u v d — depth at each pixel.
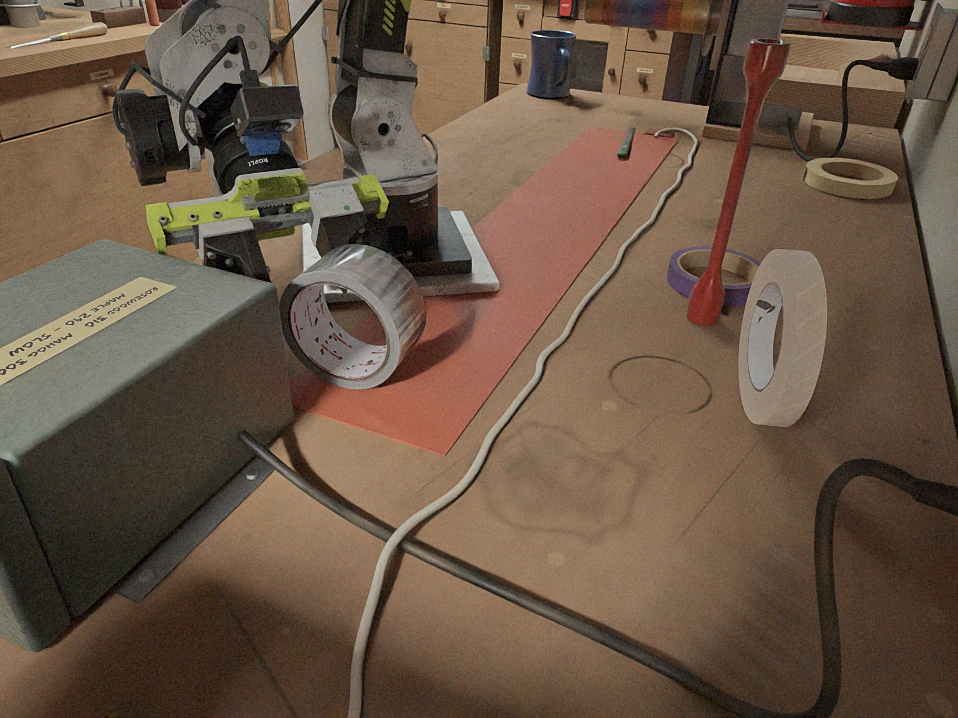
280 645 0.369
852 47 1.669
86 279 0.453
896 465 0.504
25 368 0.369
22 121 1.645
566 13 2.988
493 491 0.468
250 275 0.537
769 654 0.375
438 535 0.435
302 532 0.433
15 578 0.333
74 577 0.365
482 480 0.476
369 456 0.493
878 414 0.554
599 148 1.107
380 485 0.469
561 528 0.443
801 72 1.685
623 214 0.885
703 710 0.348
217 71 0.553
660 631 0.384
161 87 0.539
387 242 0.698
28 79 1.635
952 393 0.610
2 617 0.350
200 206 0.551
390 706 0.344
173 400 0.398
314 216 0.580
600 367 0.596
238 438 0.461
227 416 0.445
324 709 0.342
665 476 0.486
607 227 0.845
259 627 0.378
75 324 0.407
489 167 1.020
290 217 0.577
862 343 0.643
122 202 1.944
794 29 2.601
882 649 0.380
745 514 0.459
